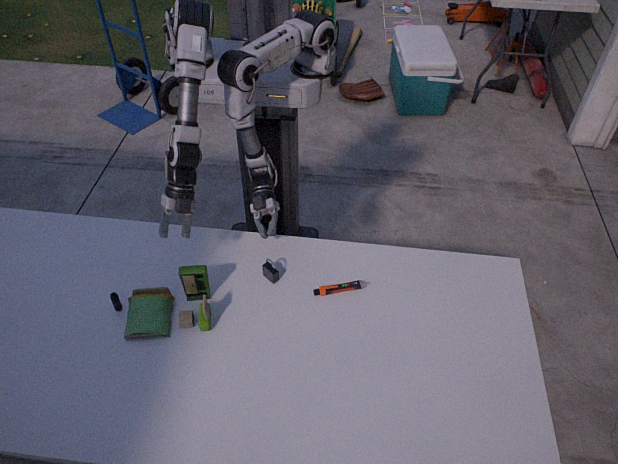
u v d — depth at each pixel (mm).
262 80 1471
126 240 1550
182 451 1120
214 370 1255
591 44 3166
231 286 1435
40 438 1135
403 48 3339
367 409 1192
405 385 1235
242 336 1323
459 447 1134
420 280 1459
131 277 1452
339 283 1447
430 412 1189
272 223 1470
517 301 1412
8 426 1153
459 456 1121
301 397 1210
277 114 1831
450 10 4544
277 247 1539
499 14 4411
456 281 1458
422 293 1427
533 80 3676
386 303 1402
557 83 3658
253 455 1116
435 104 3425
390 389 1227
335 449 1127
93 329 1332
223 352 1290
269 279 1445
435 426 1166
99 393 1210
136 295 1363
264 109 1822
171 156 1213
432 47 3354
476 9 4407
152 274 1460
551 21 3896
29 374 1241
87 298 1400
